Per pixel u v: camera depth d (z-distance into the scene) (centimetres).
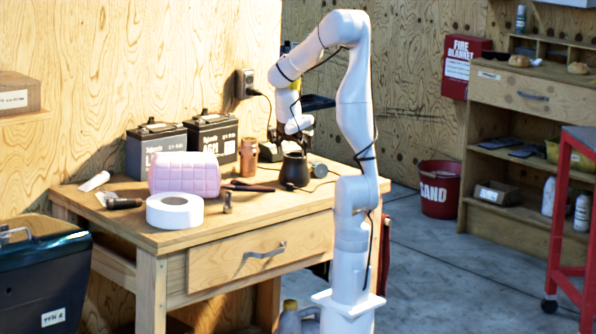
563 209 434.4
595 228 396.1
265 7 353.3
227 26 343.7
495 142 527.6
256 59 355.0
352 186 258.2
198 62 338.3
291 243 301.6
